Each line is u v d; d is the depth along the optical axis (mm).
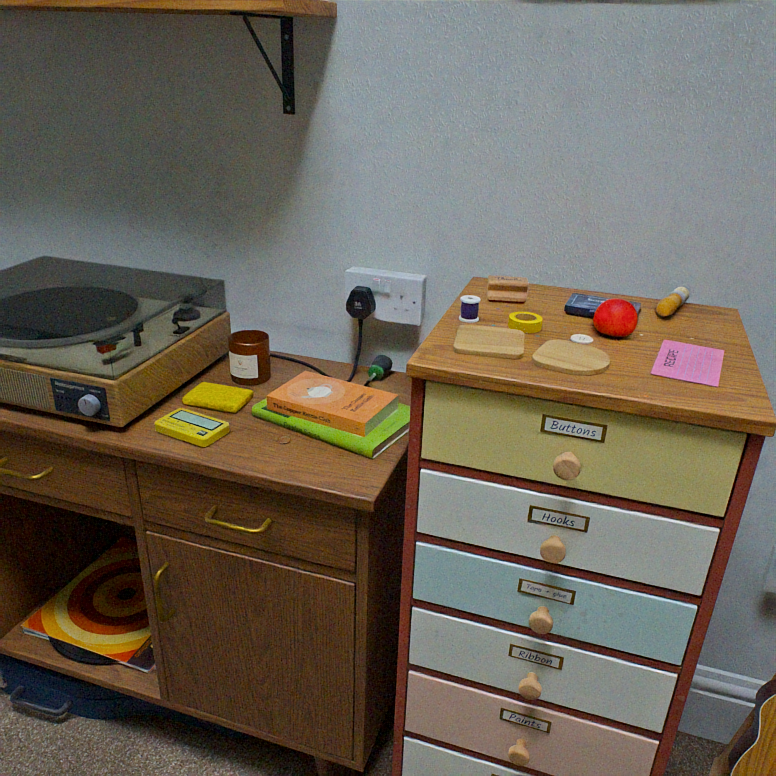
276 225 1333
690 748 1454
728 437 801
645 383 848
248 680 1218
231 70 1240
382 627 1182
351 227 1288
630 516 880
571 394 831
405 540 1007
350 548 1024
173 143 1332
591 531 906
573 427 854
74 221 1475
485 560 977
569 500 899
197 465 1036
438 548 995
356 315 1286
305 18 1165
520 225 1191
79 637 1436
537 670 1027
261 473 1012
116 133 1361
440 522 975
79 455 1124
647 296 1173
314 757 1313
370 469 1030
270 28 1189
